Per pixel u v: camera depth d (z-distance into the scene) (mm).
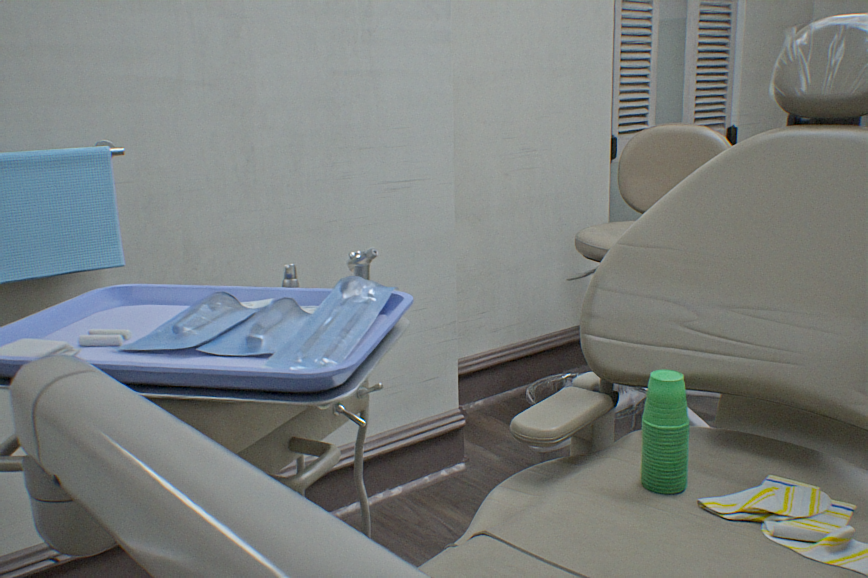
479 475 2345
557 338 3022
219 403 672
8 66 1521
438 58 2109
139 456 426
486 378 2847
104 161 1582
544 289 2976
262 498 370
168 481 399
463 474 2353
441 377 2304
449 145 2179
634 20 3095
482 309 2807
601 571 929
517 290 2894
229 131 1802
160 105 1702
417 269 2186
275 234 1913
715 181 1350
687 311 1306
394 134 2067
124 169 1680
